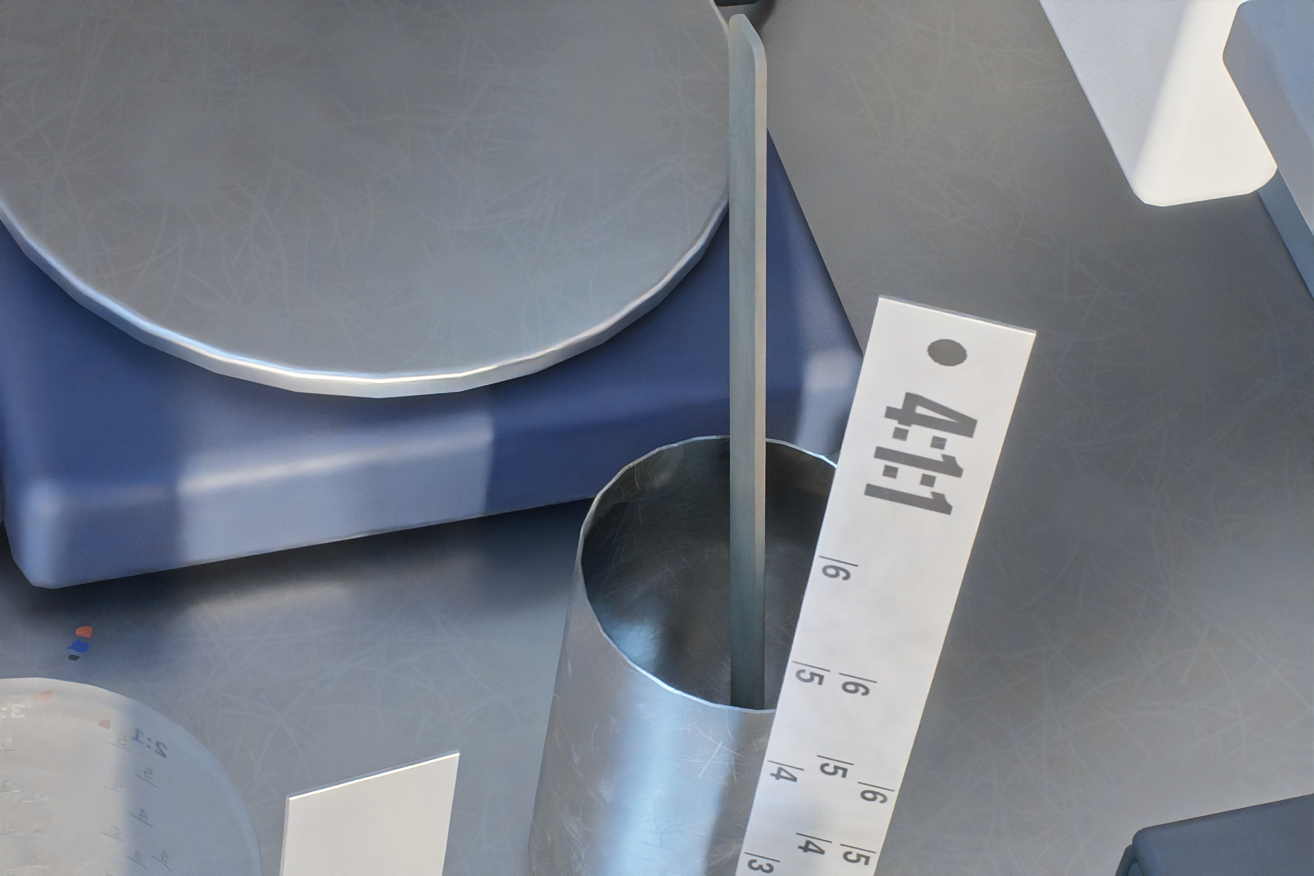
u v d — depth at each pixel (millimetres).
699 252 1113
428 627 1098
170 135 1110
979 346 770
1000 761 1094
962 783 1088
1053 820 1084
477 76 1141
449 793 694
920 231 1218
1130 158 971
